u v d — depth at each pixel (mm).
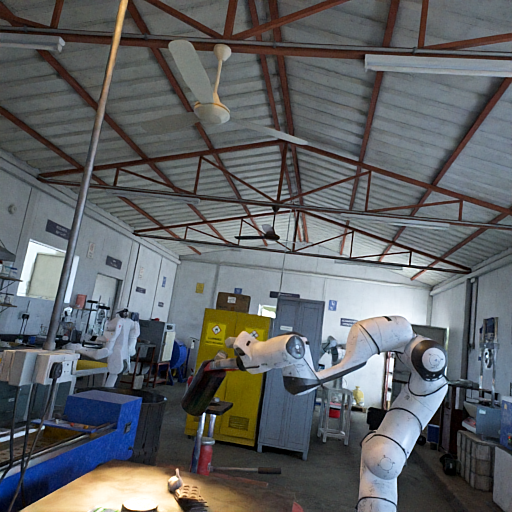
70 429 2033
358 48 2417
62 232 6588
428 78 3623
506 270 6478
